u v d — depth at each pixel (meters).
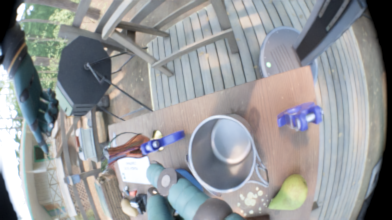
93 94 0.812
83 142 1.428
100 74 0.849
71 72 0.632
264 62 0.665
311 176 0.152
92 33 0.984
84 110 0.890
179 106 0.306
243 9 0.894
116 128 0.467
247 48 0.907
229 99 0.247
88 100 0.765
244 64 0.927
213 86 1.071
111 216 1.490
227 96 0.249
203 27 1.092
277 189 0.192
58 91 0.601
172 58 0.985
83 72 0.735
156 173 0.079
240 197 0.232
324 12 0.167
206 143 0.243
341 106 0.466
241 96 0.235
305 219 0.140
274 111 0.203
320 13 0.189
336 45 0.449
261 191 0.209
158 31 1.112
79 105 0.717
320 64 0.582
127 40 0.768
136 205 0.348
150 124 0.357
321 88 0.592
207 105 0.271
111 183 1.731
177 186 0.064
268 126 0.209
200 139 0.214
